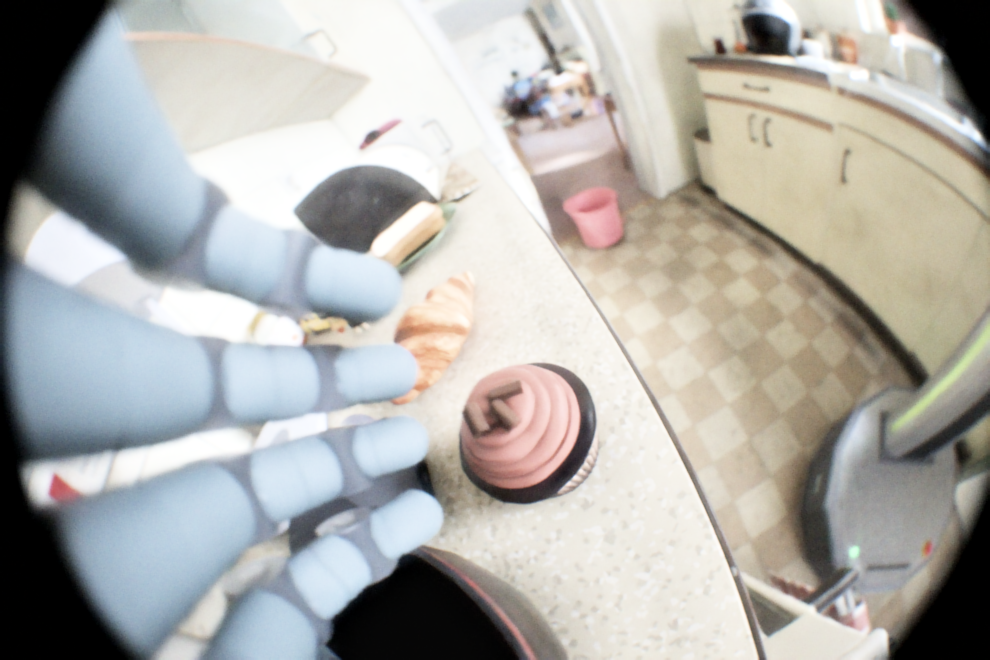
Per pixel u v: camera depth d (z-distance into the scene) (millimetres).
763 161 809
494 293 251
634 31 949
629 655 56
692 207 1478
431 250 385
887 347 455
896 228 294
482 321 234
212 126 311
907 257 277
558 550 105
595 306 190
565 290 212
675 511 93
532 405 99
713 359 926
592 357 165
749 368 823
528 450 95
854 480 271
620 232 1590
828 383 595
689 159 1508
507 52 5504
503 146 1334
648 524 95
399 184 491
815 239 718
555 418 100
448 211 417
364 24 770
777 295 900
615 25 929
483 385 116
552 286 221
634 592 77
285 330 389
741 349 881
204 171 351
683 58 1044
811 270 845
